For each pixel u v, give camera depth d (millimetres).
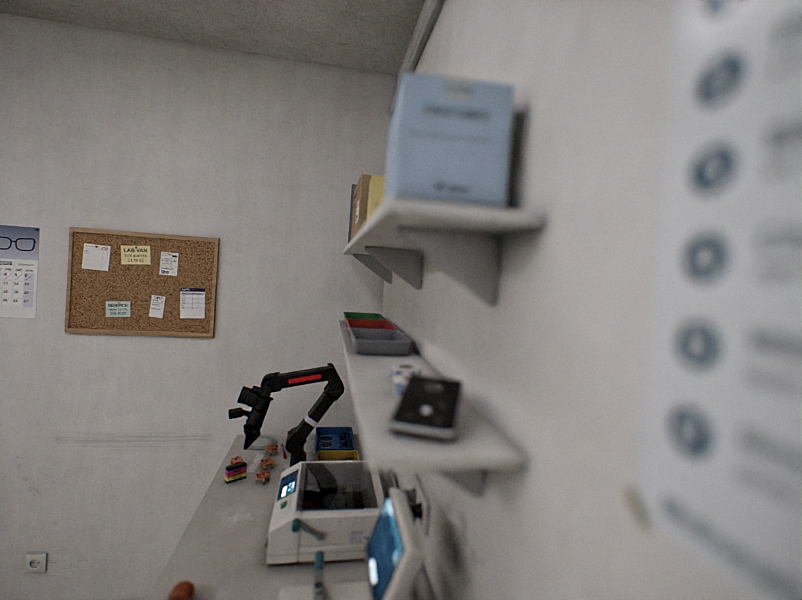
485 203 614
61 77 1796
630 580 370
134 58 1844
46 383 1827
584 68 490
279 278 1988
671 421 337
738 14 301
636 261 388
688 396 323
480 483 701
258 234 1963
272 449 1746
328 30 1711
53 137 1799
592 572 421
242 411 1527
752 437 273
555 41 560
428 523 1011
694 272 324
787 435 253
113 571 1903
